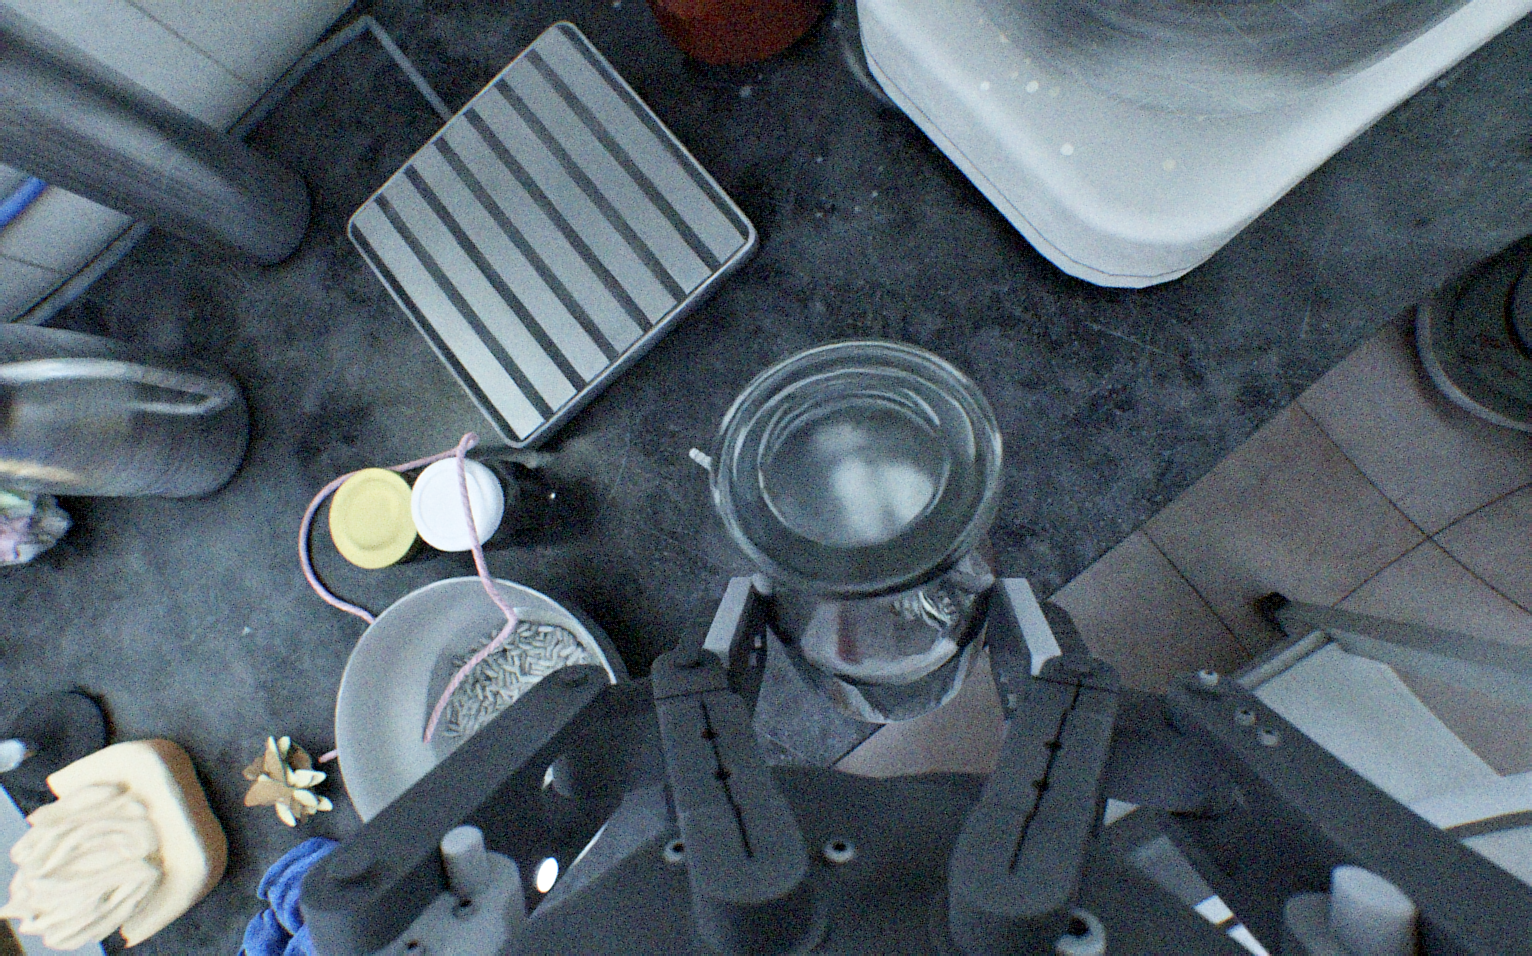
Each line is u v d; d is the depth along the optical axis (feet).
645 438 1.626
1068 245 1.309
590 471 1.645
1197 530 3.950
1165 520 3.982
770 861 0.269
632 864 0.310
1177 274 1.345
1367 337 1.381
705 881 0.261
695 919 0.277
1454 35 1.098
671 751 0.346
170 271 1.873
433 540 1.417
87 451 1.459
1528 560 3.688
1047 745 0.339
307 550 1.762
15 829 1.857
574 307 1.653
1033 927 0.240
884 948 0.264
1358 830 0.297
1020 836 0.272
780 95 1.605
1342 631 3.055
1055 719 0.353
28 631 1.894
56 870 1.642
